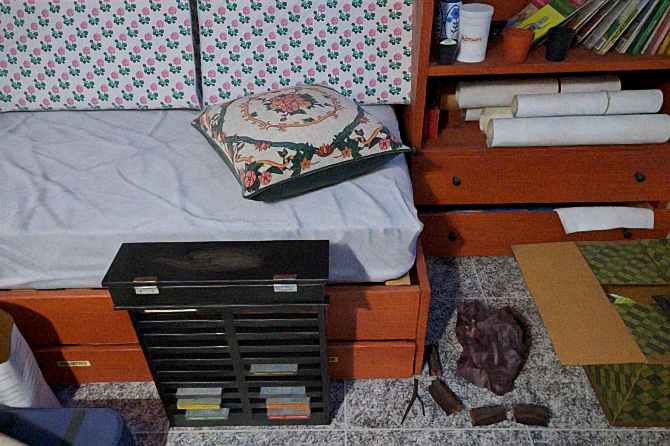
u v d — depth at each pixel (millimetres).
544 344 1521
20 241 1194
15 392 1199
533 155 1590
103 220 1195
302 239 1189
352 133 1206
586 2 1448
